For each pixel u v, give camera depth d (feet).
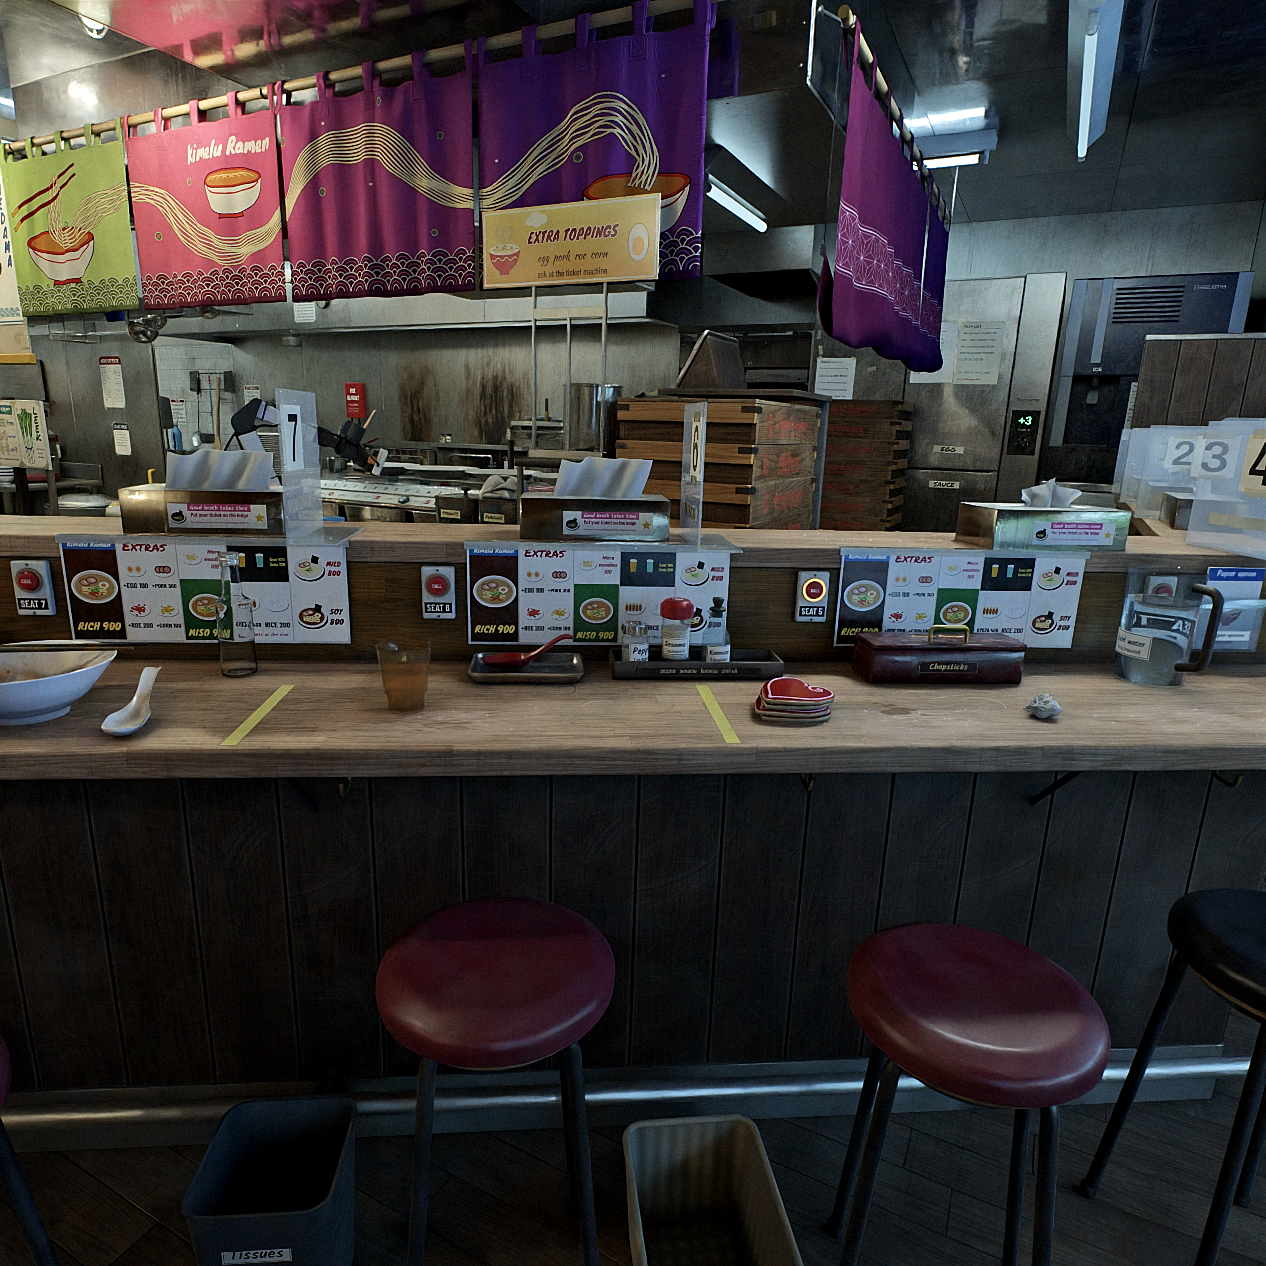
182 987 4.638
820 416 8.059
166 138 8.890
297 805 4.421
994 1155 4.988
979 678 4.334
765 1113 5.192
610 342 19.414
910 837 4.783
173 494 4.263
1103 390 13.610
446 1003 3.216
